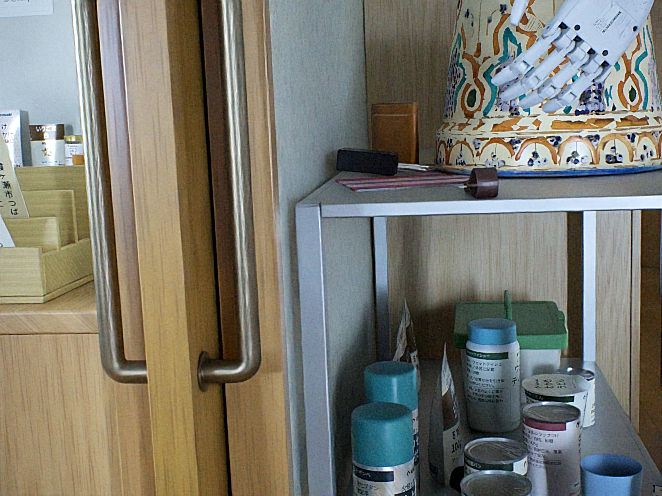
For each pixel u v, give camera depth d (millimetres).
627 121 1039
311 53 1091
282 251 868
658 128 1065
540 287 1865
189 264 722
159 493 738
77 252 1032
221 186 772
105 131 729
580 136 1024
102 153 727
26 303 955
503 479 1003
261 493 812
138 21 679
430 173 1138
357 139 1644
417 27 1811
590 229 1761
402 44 1819
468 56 1096
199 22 768
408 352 1488
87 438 938
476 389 1437
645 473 1264
